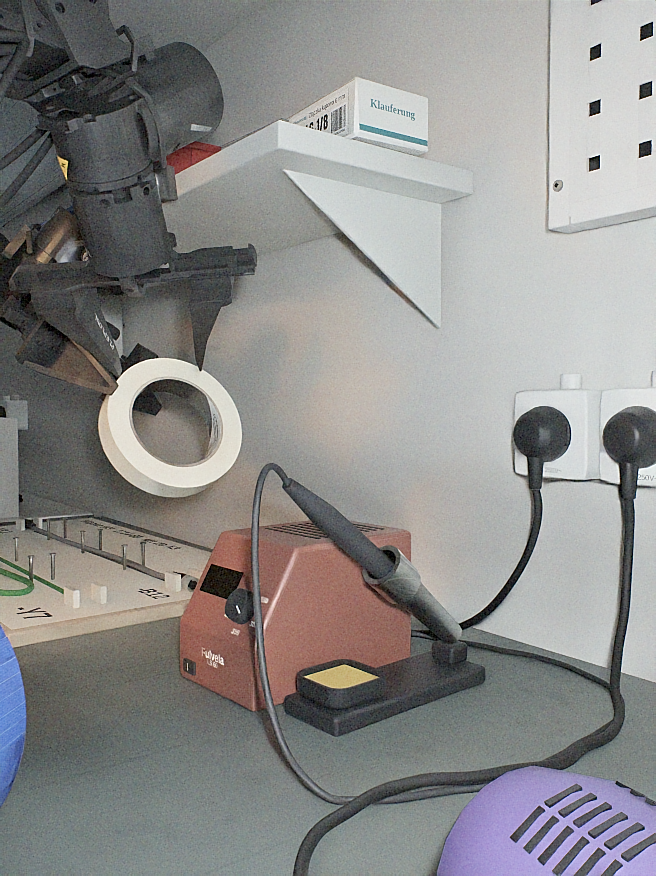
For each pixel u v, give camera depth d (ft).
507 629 2.196
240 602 1.621
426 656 1.825
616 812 0.703
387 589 1.625
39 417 5.558
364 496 2.686
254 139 1.858
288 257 3.026
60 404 5.192
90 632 2.139
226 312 3.416
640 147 1.758
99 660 1.915
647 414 1.645
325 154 1.855
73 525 3.817
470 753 1.403
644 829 0.676
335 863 1.066
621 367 1.897
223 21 3.121
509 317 2.168
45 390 5.438
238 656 1.611
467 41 2.272
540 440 1.819
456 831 0.785
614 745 1.437
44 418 5.468
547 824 0.705
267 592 1.632
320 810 1.205
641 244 1.849
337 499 2.808
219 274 1.800
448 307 2.353
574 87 1.809
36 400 5.606
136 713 1.585
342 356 2.769
